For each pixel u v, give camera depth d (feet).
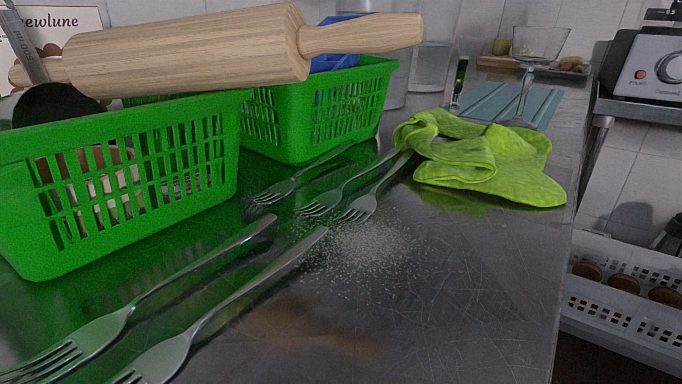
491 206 1.261
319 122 1.480
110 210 0.963
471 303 0.844
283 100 1.345
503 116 2.310
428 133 1.560
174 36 0.932
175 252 0.979
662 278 4.181
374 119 1.787
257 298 0.837
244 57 0.898
